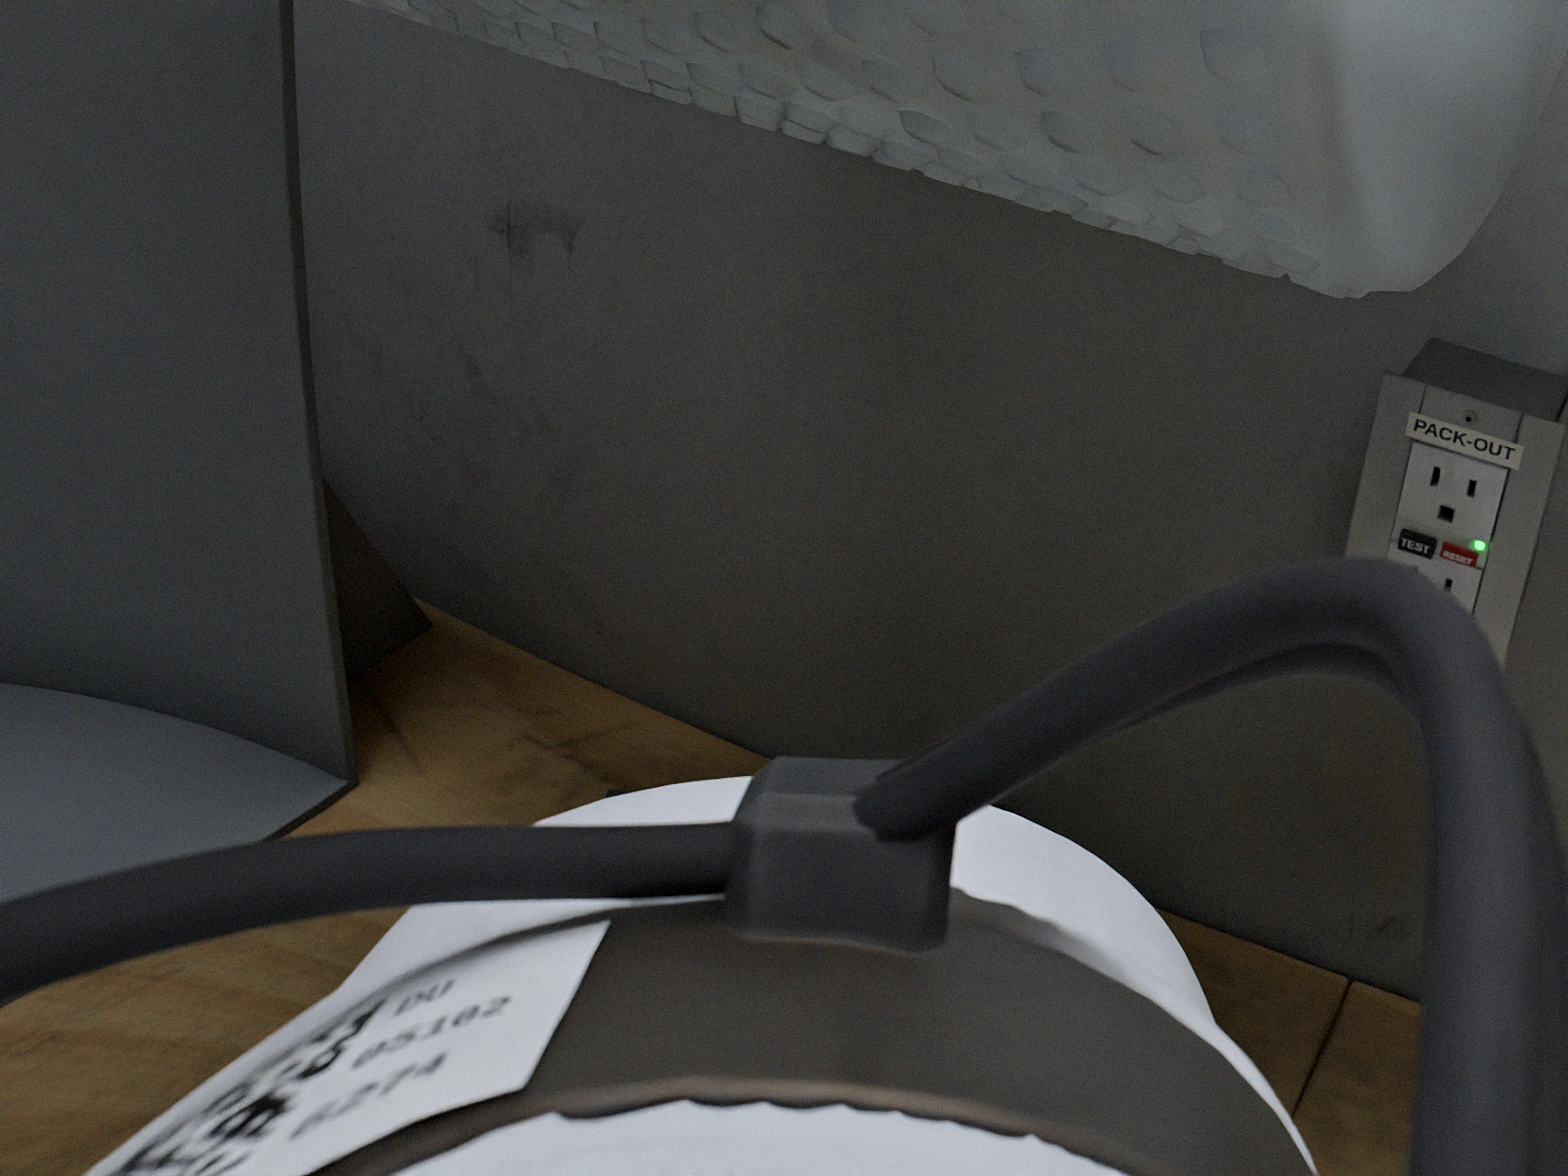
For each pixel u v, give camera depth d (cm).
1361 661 7.2
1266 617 7.2
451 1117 6.0
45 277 51.9
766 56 22.1
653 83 26.5
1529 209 51.2
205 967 50.0
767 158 57.6
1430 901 5.4
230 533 54.3
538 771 61.8
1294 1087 56.8
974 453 59.5
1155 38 18.3
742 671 66.0
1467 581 50.3
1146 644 7.6
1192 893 63.8
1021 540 60.3
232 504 53.7
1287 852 61.9
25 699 58.5
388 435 67.4
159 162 49.2
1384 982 62.8
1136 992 8.9
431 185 62.1
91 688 58.6
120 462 54.3
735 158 57.9
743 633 65.3
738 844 7.8
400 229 63.3
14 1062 47.6
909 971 7.8
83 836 53.4
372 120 62.0
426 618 67.4
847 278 58.4
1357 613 6.8
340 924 52.0
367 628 63.6
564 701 66.1
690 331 60.9
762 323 60.0
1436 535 50.3
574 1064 6.3
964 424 59.2
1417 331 53.6
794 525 62.7
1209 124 19.4
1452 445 49.0
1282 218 21.3
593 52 24.2
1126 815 63.3
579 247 61.1
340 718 56.2
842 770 8.8
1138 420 57.3
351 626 62.6
